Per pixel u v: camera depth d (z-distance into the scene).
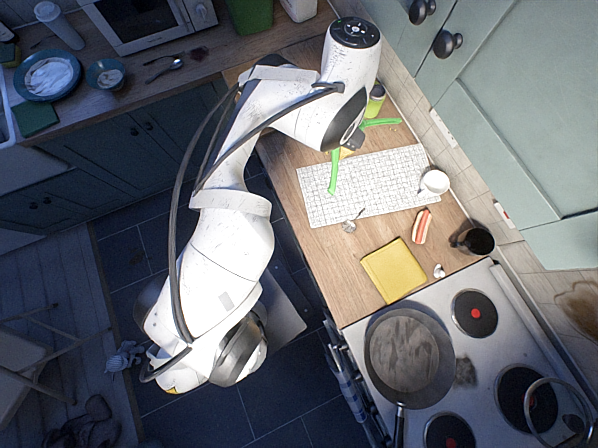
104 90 1.102
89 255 1.825
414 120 1.009
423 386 0.799
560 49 0.284
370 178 0.987
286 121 0.375
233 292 0.319
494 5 0.318
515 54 0.325
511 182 0.392
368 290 0.883
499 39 0.335
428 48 0.433
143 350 1.646
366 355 0.797
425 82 0.469
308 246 0.924
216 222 0.321
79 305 1.738
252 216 0.331
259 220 0.337
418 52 0.456
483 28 0.340
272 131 1.027
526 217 0.393
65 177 1.335
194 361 0.371
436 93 0.456
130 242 1.849
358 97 0.362
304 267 1.799
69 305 1.738
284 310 1.045
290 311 1.044
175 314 0.300
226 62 1.139
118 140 1.273
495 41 0.341
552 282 0.745
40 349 1.307
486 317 0.855
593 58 0.263
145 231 1.870
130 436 1.543
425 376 0.806
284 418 1.564
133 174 1.549
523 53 0.317
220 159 0.336
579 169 0.312
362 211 0.951
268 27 1.180
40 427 1.557
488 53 0.355
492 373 0.819
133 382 1.617
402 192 0.972
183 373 0.424
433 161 1.003
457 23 0.370
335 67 0.339
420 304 0.874
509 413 0.784
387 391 0.778
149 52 1.154
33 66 1.109
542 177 0.355
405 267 0.885
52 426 1.558
